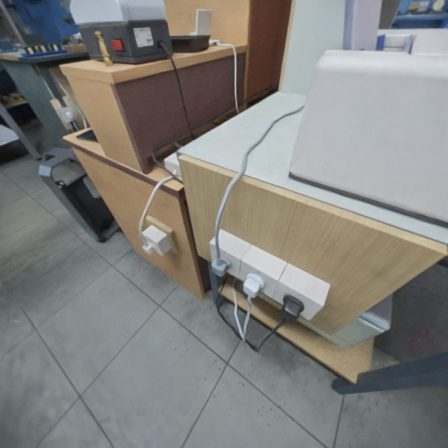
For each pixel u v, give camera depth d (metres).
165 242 0.648
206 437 0.649
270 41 0.730
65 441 0.654
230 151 0.363
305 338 0.666
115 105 0.401
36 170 1.899
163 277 1.060
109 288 1.026
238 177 0.295
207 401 0.712
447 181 0.190
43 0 4.386
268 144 0.377
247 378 0.752
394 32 0.342
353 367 0.607
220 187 0.337
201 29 0.594
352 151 0.220
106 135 0.502
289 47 0.552
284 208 0.283
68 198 0.961
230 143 0.386
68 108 1.307
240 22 0.599
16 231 1.338
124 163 0.540
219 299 0.875
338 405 0.691
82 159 0.712
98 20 0.376
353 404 0.692
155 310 0.942
